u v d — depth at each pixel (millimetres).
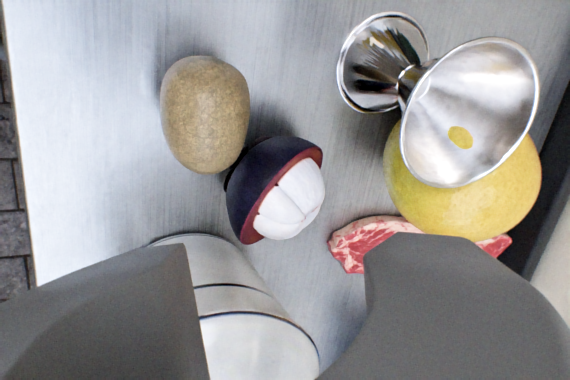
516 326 59
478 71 222
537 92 210
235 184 238
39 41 211
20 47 209
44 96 222
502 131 225
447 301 67
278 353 217
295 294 332
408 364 53
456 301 67
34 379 66
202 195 273
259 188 228
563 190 331
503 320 61
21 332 70
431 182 216
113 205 258
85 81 224
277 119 265
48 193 244
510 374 50
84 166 243
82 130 234
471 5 269
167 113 208
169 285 103
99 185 251
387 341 58
